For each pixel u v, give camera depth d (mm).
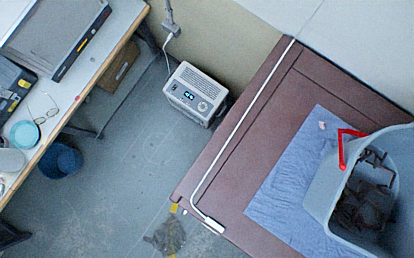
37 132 1646
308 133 1049
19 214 2502
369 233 1016
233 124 1054
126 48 2199
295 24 1036
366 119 1055
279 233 1021
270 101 1061
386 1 723
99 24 1670
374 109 1058
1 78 1521
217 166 1042
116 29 1705
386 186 969
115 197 2512
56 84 1678
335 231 831
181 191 1035
